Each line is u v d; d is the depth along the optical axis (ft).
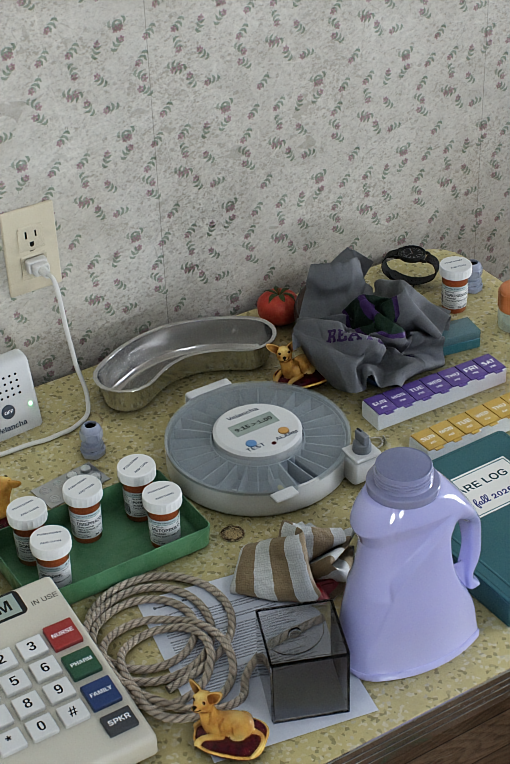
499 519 5.435
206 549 5.516
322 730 4.792
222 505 5.643
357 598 4.831
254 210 6.690
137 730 4.675
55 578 5.261
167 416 6.194
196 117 6.292
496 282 6.969
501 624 5.154
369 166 6.928
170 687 4.926
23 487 5.844
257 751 4.656
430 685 4.935
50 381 6.428
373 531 4.654
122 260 6.435
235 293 6.858
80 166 6.104
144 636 5.129
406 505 4.611
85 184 6.157
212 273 6.731
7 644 4.888
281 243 6.864
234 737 4.670
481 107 7.127
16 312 6.272
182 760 4.710
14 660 4.821
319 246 6.995
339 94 6.638
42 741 4.628
